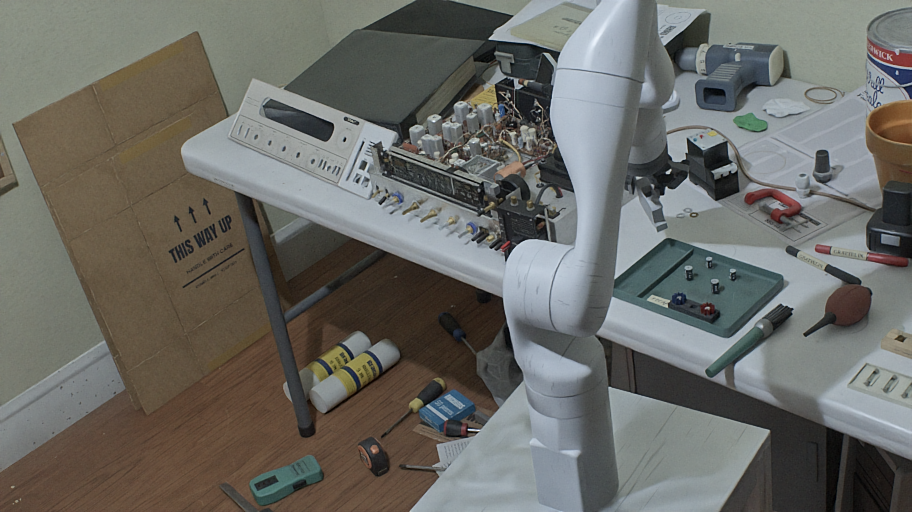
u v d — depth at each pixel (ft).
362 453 9.195
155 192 10.006
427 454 9.308
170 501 9.297
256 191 7.922
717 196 6.893
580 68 4.479
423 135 7.431
